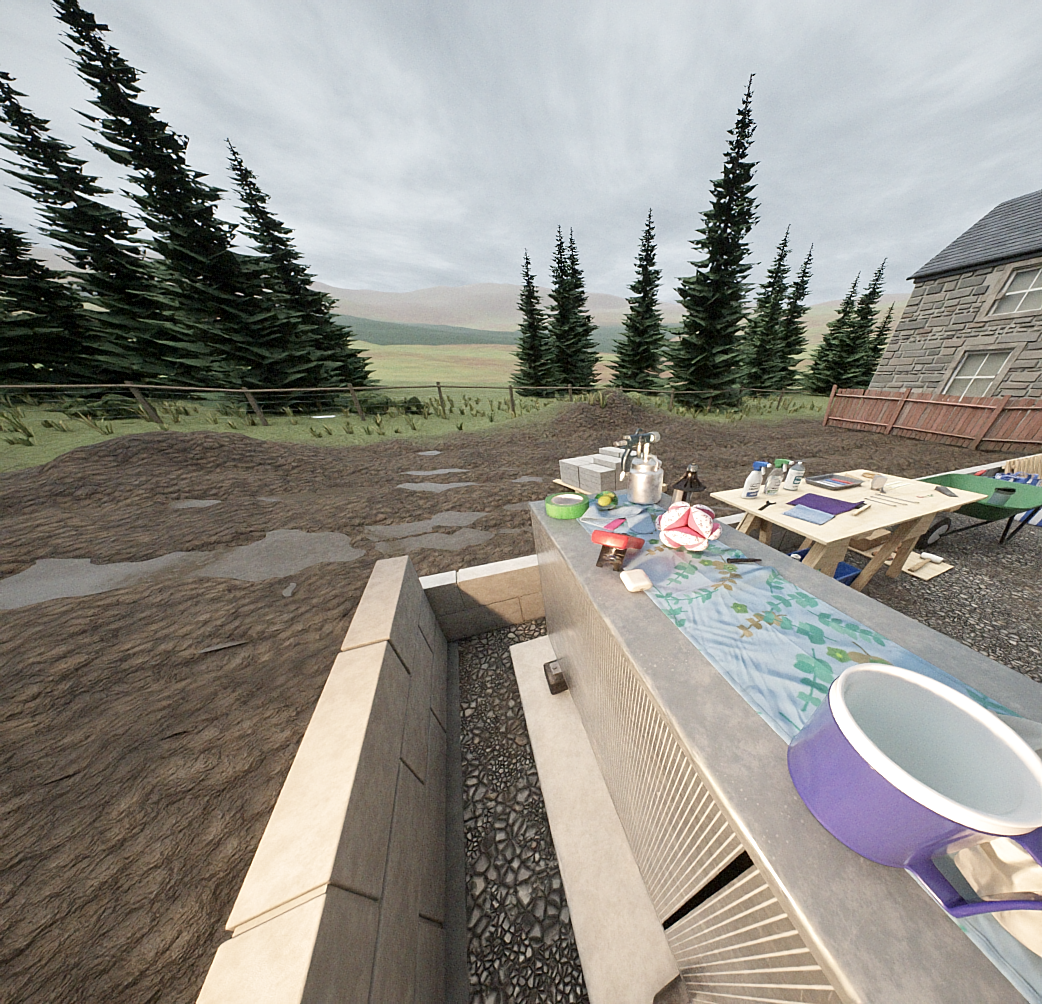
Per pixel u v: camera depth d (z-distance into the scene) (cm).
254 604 198.9
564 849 72.7
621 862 70.8
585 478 366.9
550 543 70.7
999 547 231.1
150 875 84.0
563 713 102.9
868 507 135.8
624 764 54.0
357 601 195.5
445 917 68.2
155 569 234.4
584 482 372.1
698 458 562.7
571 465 381.3
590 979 56.8
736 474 489.7
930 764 23.2
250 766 106.5
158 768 105.0
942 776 22.3
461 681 123.1
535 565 137.9
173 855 87.5
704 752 27.9
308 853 40.5
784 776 26.2
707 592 48.7
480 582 130.4
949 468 551.5
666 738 33.6
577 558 59.0
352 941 39.5
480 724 107.3
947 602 170.4
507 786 91.2
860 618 44.3
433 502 357.6
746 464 579.8
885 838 19.7
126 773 105.3
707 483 420.8
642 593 49.2
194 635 175.5
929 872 20.8
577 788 83.8
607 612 45.0
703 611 45.3
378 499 345.8
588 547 63.0
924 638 40.9
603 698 57.2
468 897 71.3
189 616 187.0
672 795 35.9
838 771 20.9
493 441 646.5
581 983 60.9
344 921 39.0
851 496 151.1
